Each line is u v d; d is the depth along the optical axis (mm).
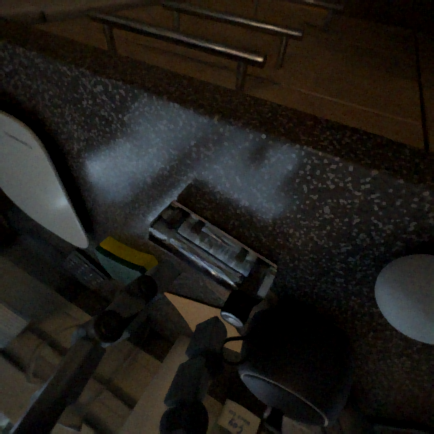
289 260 187
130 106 161
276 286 219
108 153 207
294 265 188
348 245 150
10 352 603
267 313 220
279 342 194
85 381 80
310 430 242
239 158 146
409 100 289
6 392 536
